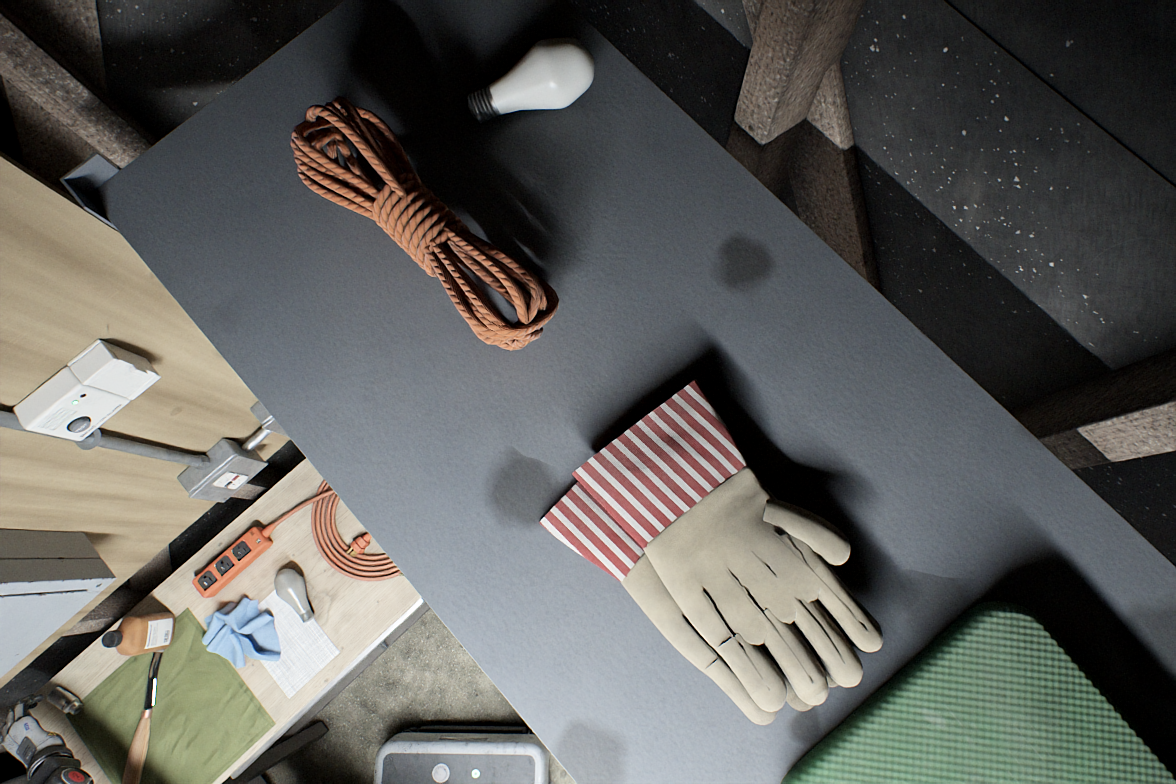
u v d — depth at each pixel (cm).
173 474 119.9
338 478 57.0
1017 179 56.2
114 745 140.4
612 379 58.5
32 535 102.4
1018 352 71.3
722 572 52.7
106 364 84.4
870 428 57.4
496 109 61.9
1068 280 59.6
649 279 60.4
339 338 59.6
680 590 52.5
